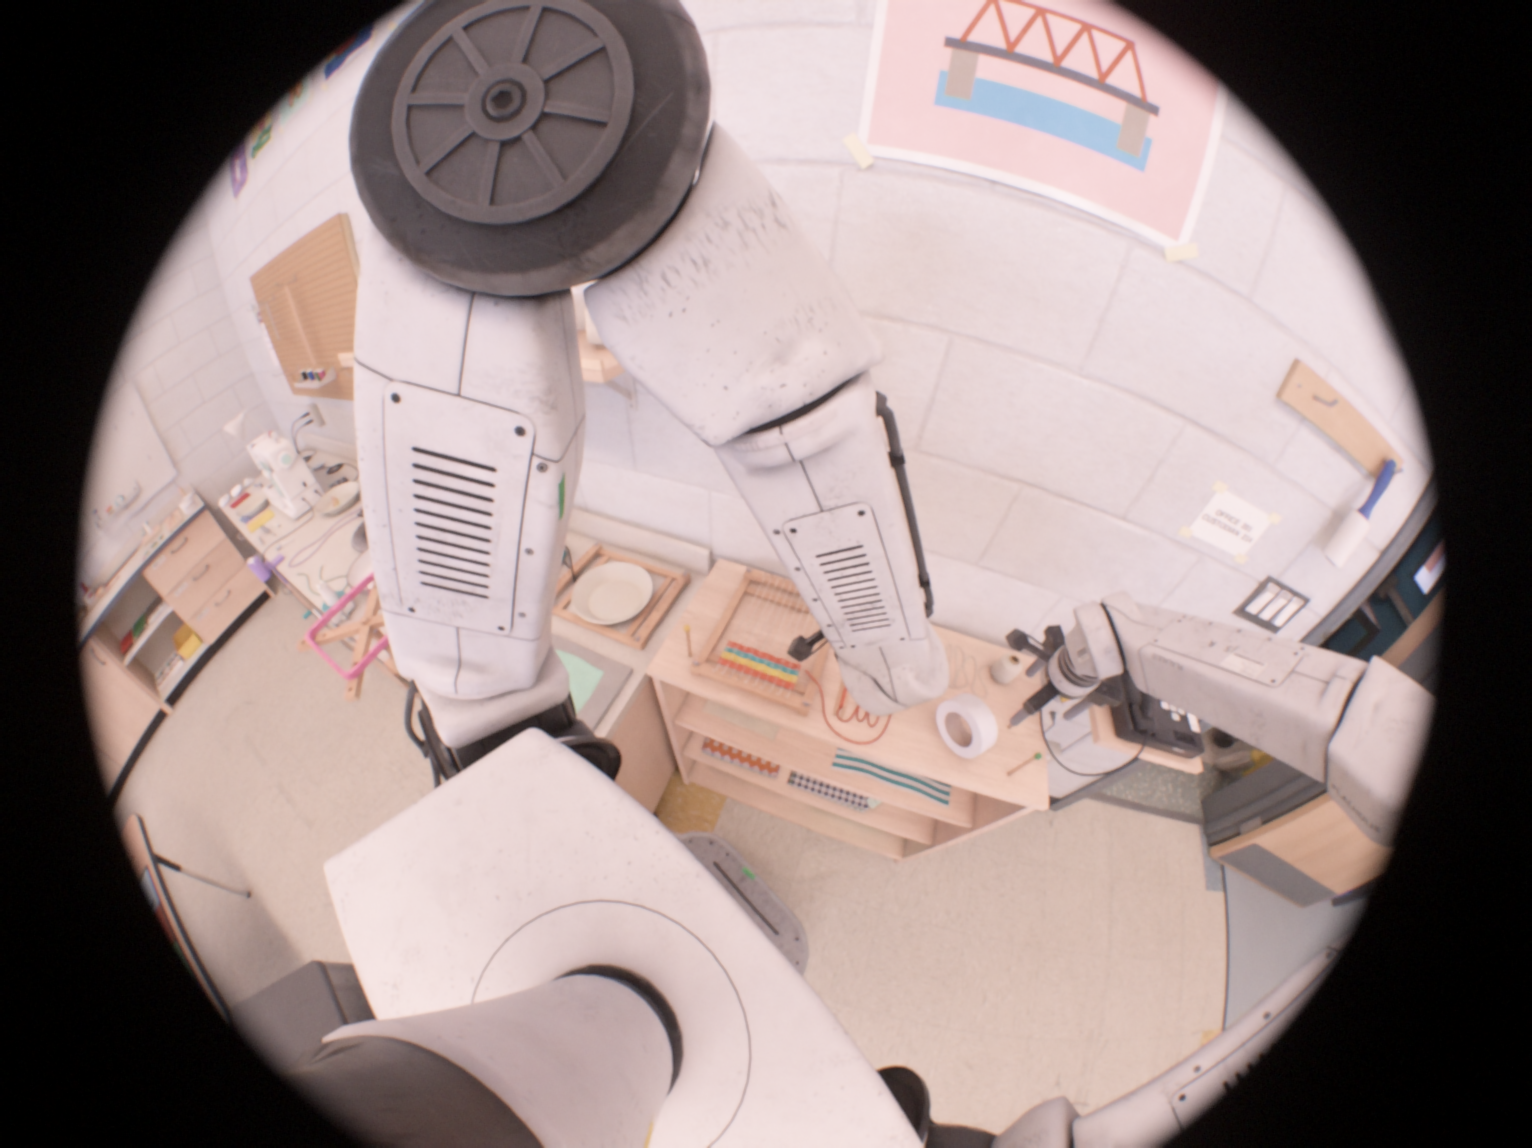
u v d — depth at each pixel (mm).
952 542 749
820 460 166
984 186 364
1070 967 913
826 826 1199
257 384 1406
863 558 209
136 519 853
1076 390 488
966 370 537
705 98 67
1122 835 1216
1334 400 247
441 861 154
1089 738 979
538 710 250
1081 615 379
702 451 816
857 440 157
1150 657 286
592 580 961
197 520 1122
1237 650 216
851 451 161
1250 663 198
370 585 899
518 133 60
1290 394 311
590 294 109
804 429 147
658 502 964
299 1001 82
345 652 1534
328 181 524
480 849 162
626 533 1030
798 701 708
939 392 575
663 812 1272
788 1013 129
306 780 1103
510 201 73
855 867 1184
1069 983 876
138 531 869
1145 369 423
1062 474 579
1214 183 217
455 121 54
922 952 998
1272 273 241
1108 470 540
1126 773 1004
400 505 133
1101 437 514
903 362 565
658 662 774
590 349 594
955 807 834
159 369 757
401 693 1445
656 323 117
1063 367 479
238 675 1317
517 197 72
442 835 162
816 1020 127
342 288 747
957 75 273
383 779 1191
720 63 333
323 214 603
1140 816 1262
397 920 129
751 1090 106
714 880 168
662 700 854
